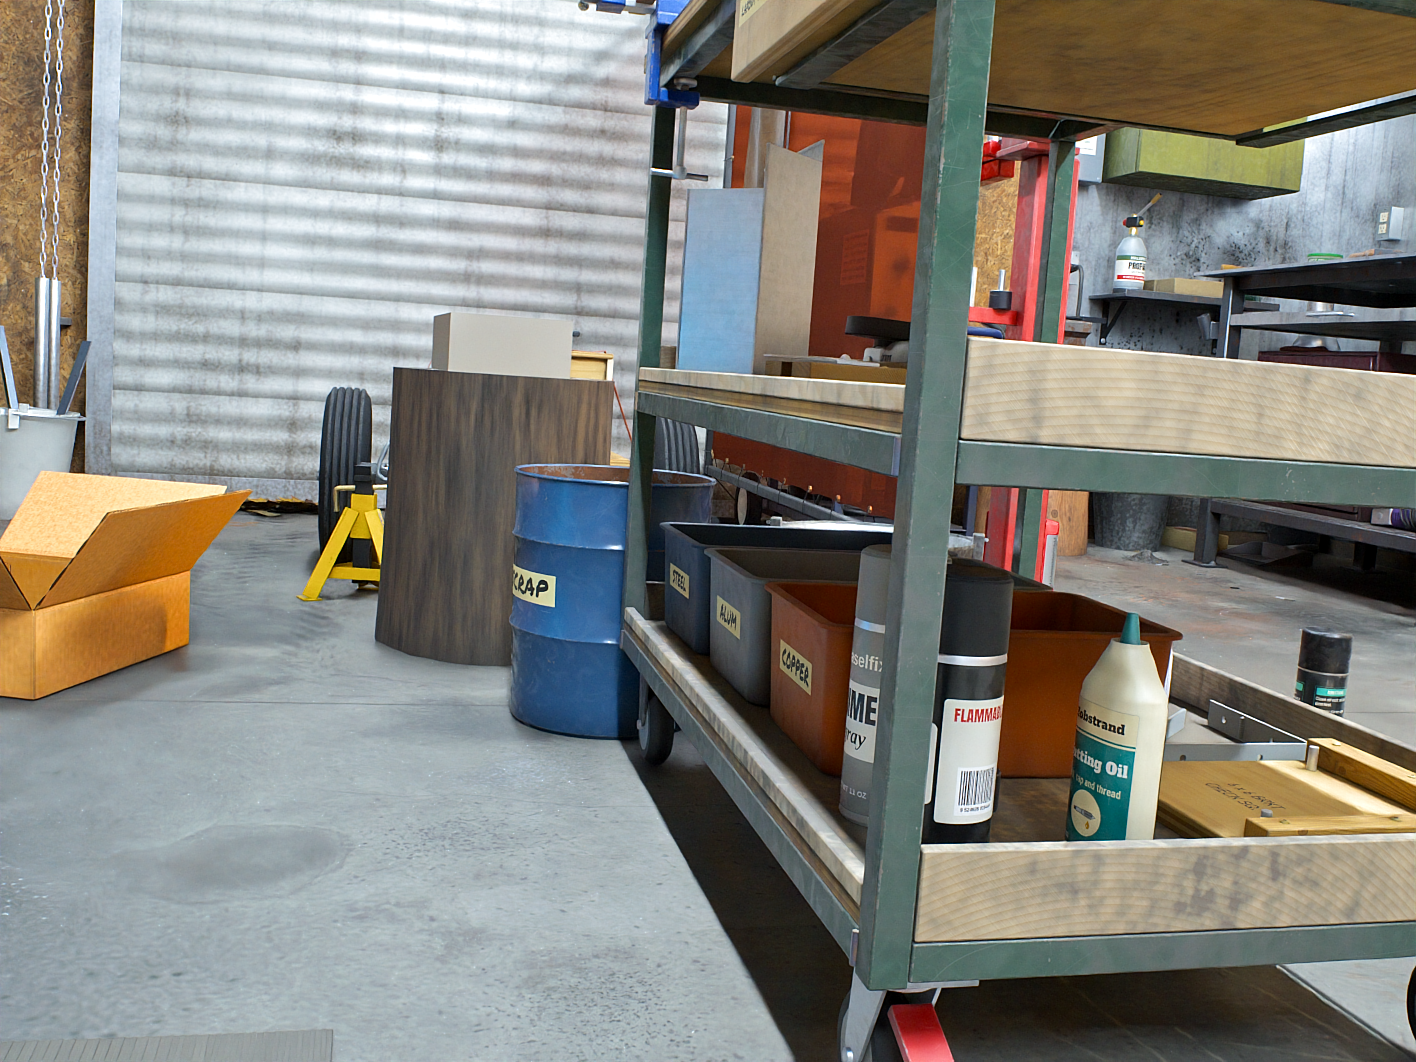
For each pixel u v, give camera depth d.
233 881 1.205
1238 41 0.933
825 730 1.056
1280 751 1.163
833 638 1.040
